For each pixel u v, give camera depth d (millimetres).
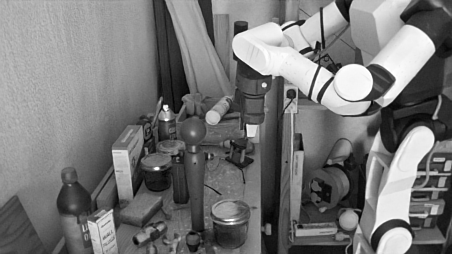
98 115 1277
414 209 1934
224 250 908
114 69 1413
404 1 948
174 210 1061
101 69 1291
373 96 814
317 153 2342
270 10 2073
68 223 847
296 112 1675
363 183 2005
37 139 899
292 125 1601
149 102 1899
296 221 2041
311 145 2327
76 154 1113
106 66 1338
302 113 2262
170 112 1309
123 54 1498
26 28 837
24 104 842
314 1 2039
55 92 986
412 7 864
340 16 1288
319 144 2321
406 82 842
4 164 772
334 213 2173
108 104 1363
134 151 1151
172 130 1321
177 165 1051
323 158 2351
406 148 1140
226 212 899
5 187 773
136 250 909
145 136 1308
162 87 1989
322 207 2092
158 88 2057
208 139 1462
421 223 1984
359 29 1119
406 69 827
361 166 2118
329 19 1307
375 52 1048
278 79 2147
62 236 1019
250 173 1246
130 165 1114
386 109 1164
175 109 2042
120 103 1477
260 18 2092
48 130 955
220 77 1961
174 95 2026
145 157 1161
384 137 1233
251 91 1012
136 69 1677
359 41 1144
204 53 1911
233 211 903
